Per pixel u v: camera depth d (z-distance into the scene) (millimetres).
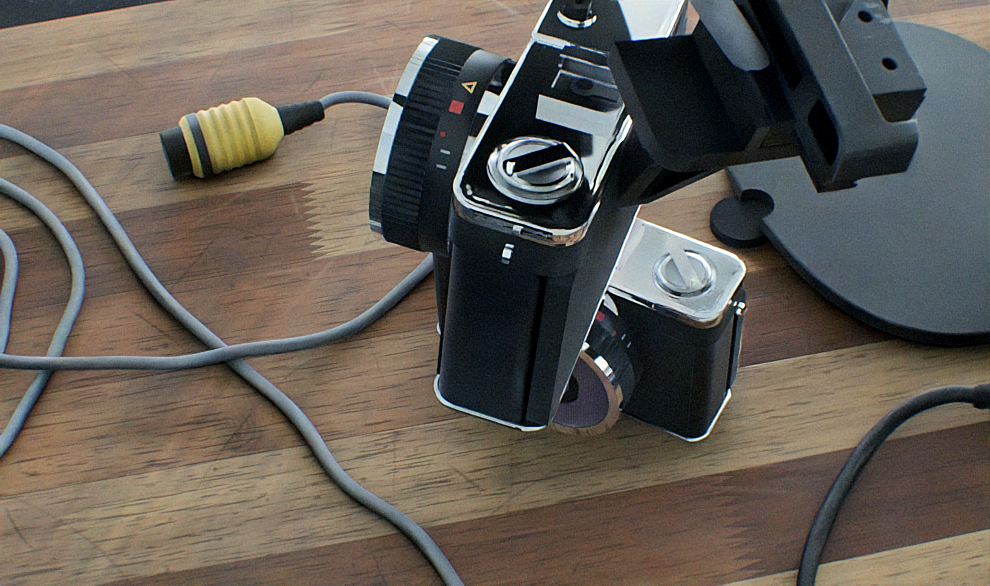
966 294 611
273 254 647
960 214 637
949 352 608
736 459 580
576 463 581
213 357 604
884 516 563
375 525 567
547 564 555
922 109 675
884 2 636
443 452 585
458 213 365
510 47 720
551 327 378
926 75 688
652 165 373
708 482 574
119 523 569
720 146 330
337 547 561
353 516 569
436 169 391
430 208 395
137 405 601
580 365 543
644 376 571
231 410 599
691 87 336
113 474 582
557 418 571
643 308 545
